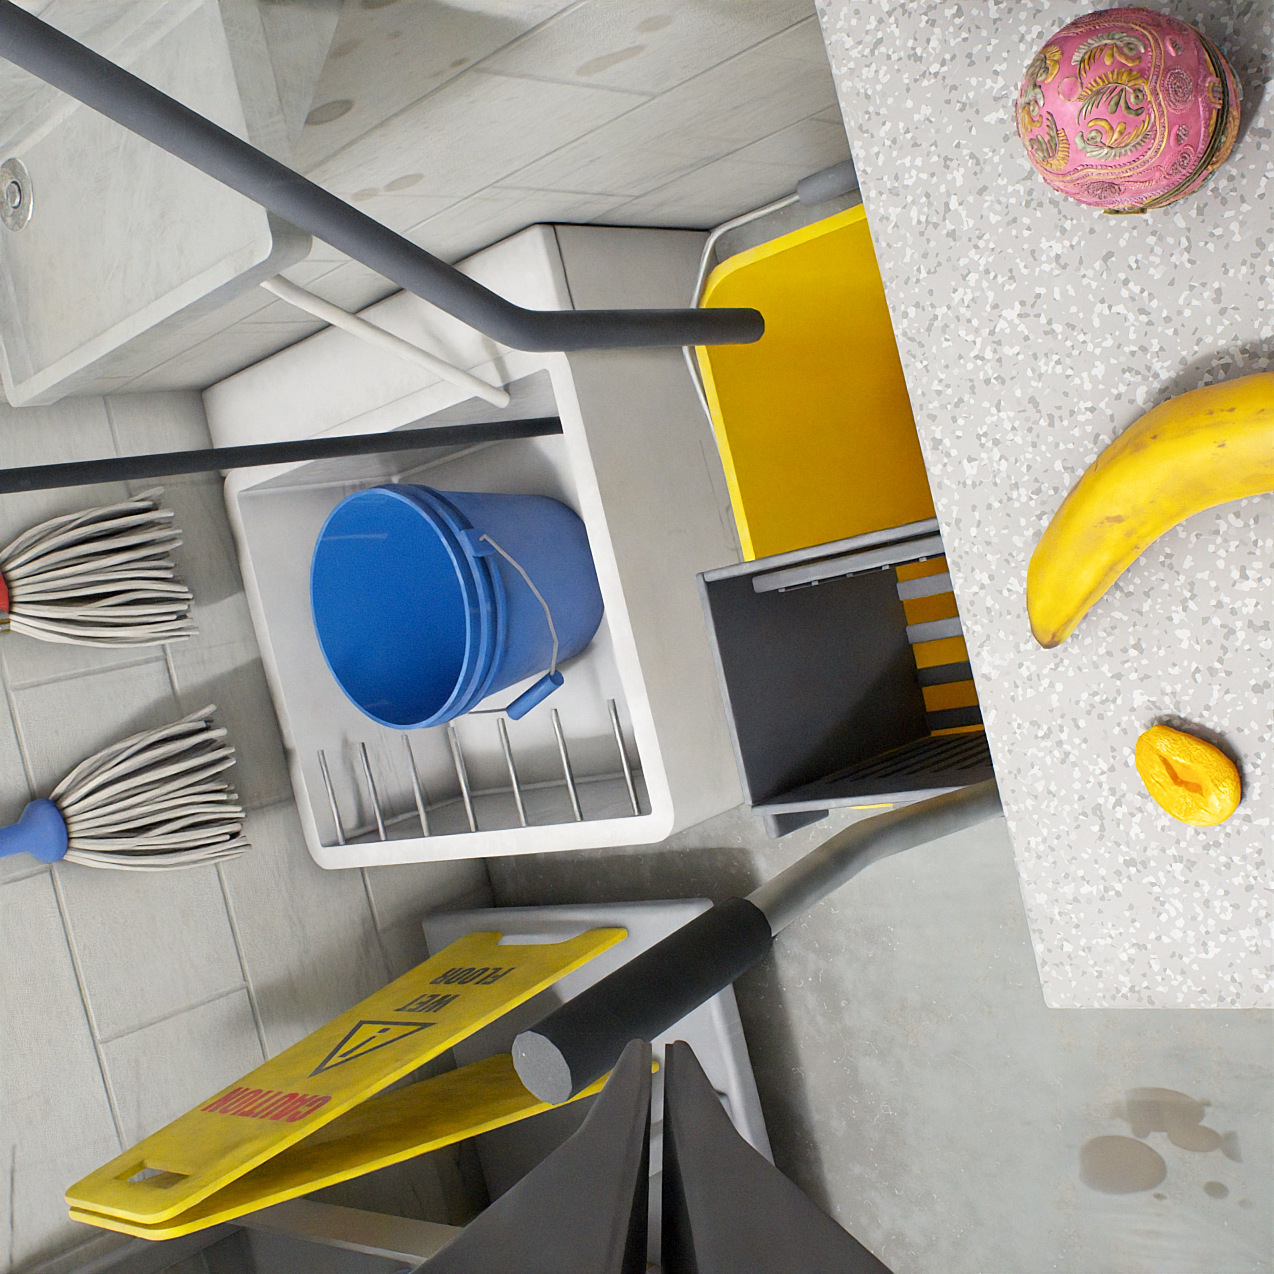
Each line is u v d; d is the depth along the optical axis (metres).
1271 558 0.461
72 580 1.633
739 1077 1.668
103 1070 1.674
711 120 1.281
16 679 1.669
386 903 1.986
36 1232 1.590
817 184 1.107
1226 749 0.481
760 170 1.478
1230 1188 1.467
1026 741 0.528
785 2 1.046
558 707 1.925
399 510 1.803
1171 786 0.481
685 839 1.863
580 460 1.485
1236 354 0.456
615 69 1.105
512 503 1.777
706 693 1.550
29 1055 1.616
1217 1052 1.453
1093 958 0.525
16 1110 1.596
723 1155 0.153
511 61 1.042
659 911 1.692
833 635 1.181
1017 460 0.511
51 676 1.700
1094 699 0.508
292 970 1.869
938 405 0.527
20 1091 1.603
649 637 1.499
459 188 1.311
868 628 1.217
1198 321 0.462
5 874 1.628
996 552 0.522
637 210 1.525
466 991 1.674
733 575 1.060
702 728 1.537
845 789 1.059
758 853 1.791
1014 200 0.495
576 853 1.994
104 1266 1.561
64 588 1.637
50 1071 1.630
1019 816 0.535
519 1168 1.935
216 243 0.824
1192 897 0.497
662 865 1.896
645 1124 0.163
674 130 1.286
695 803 1.514
